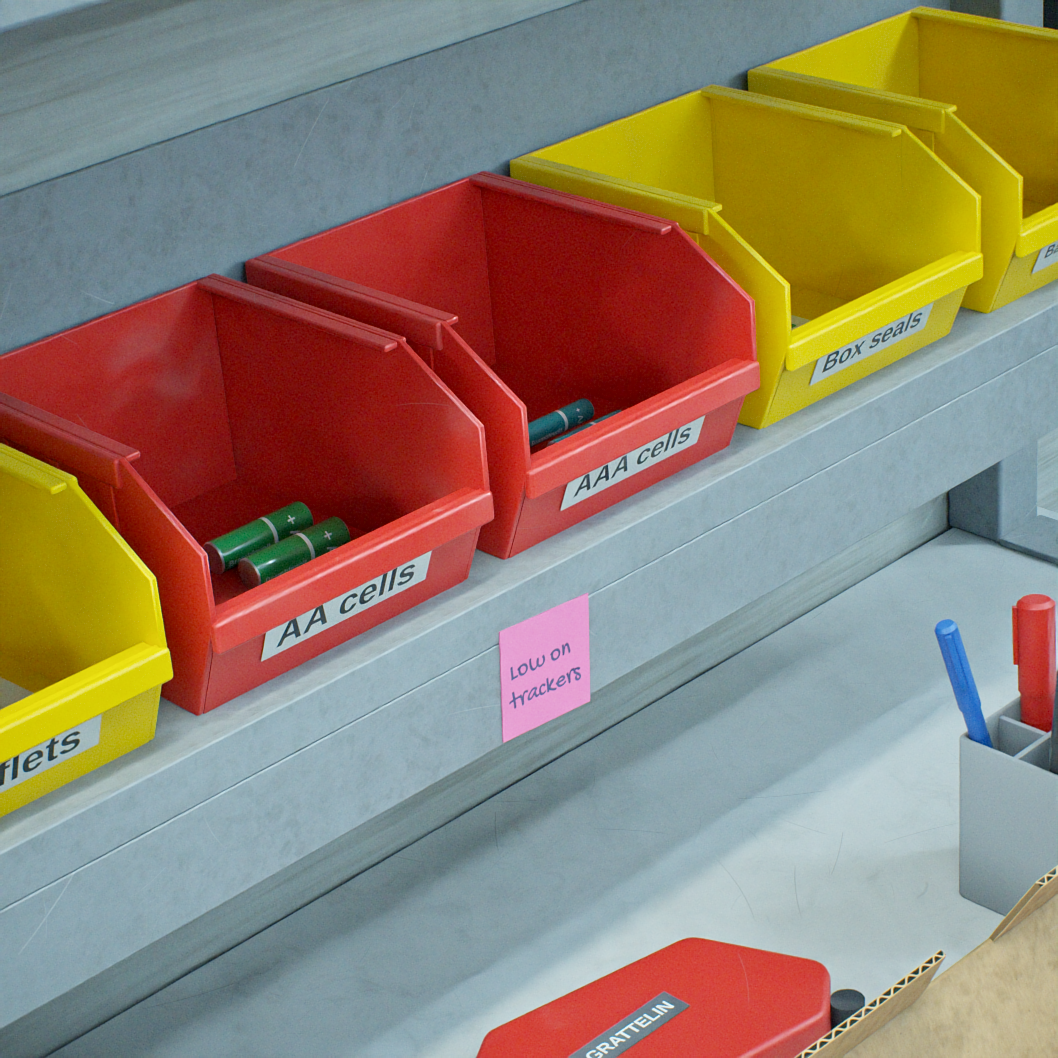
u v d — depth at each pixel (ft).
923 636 4.772
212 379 3.641
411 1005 3.877
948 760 4.380
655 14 4.126
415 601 3.350
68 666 3.177
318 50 3.681
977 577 4.963
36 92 3.364
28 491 3.083
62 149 3.418
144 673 2.970
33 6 2.322
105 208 3.471
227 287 3.543
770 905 4.039
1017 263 4.061
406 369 3.327
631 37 4.102
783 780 4.364
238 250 3.655
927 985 2.719
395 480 3.437
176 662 3.128
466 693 3.324
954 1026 2.775
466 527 3.285
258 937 4.067
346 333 3.357
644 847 4.214
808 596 4.904
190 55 3.524
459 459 3.315
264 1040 3.826
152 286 3.565
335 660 3.242
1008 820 3.875
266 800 3.121
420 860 4.229
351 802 3.229
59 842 2.907
